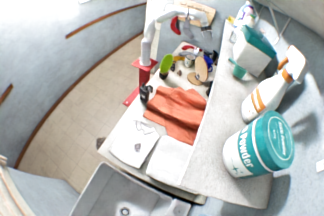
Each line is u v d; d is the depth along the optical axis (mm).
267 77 465
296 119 224
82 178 1229
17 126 957
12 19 370
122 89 2028
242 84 397
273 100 212
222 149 259
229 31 721
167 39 1482
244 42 395
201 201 494
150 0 1250
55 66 1352
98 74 2142
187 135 755
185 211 550
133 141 701
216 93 348
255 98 268
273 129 153
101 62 2315
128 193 811
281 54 368
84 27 1462
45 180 753
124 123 759
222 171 231
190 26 1221
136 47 2734
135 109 822
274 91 208
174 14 829
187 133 760
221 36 1146
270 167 133
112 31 2118
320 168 83
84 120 1643
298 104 229
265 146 138
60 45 1259
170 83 988
